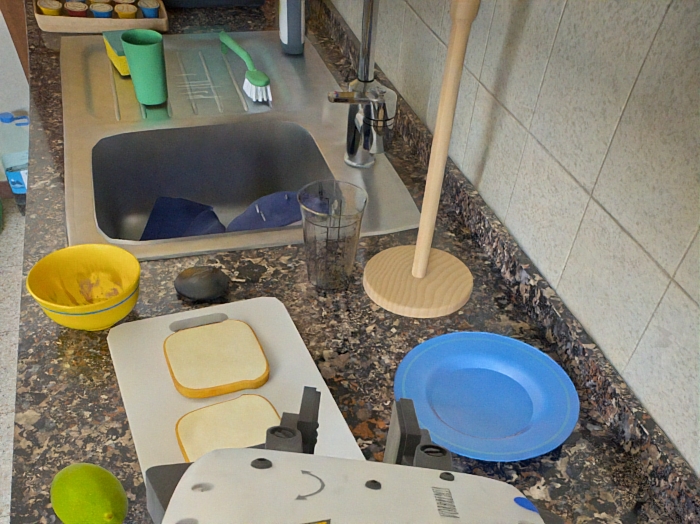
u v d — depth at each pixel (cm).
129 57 103.7
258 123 104.7
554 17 65.0
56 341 70.8
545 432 62.4
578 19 61.8
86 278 74.5
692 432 56.5
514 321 75.6
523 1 69.5
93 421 63.8
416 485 16.5
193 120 104.5
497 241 80.2
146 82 106.0
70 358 69.2
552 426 62.9
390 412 65.9
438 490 16.3
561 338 70.5
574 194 66.3
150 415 62.9
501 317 75.9
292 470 16.4
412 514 14.7
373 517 14.3
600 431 65.2
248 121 104.9
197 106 110.2
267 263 81.1
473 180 86.8
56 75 113.8
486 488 17.1
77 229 83.9
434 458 20.4
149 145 103.1
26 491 58.3
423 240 73.9
